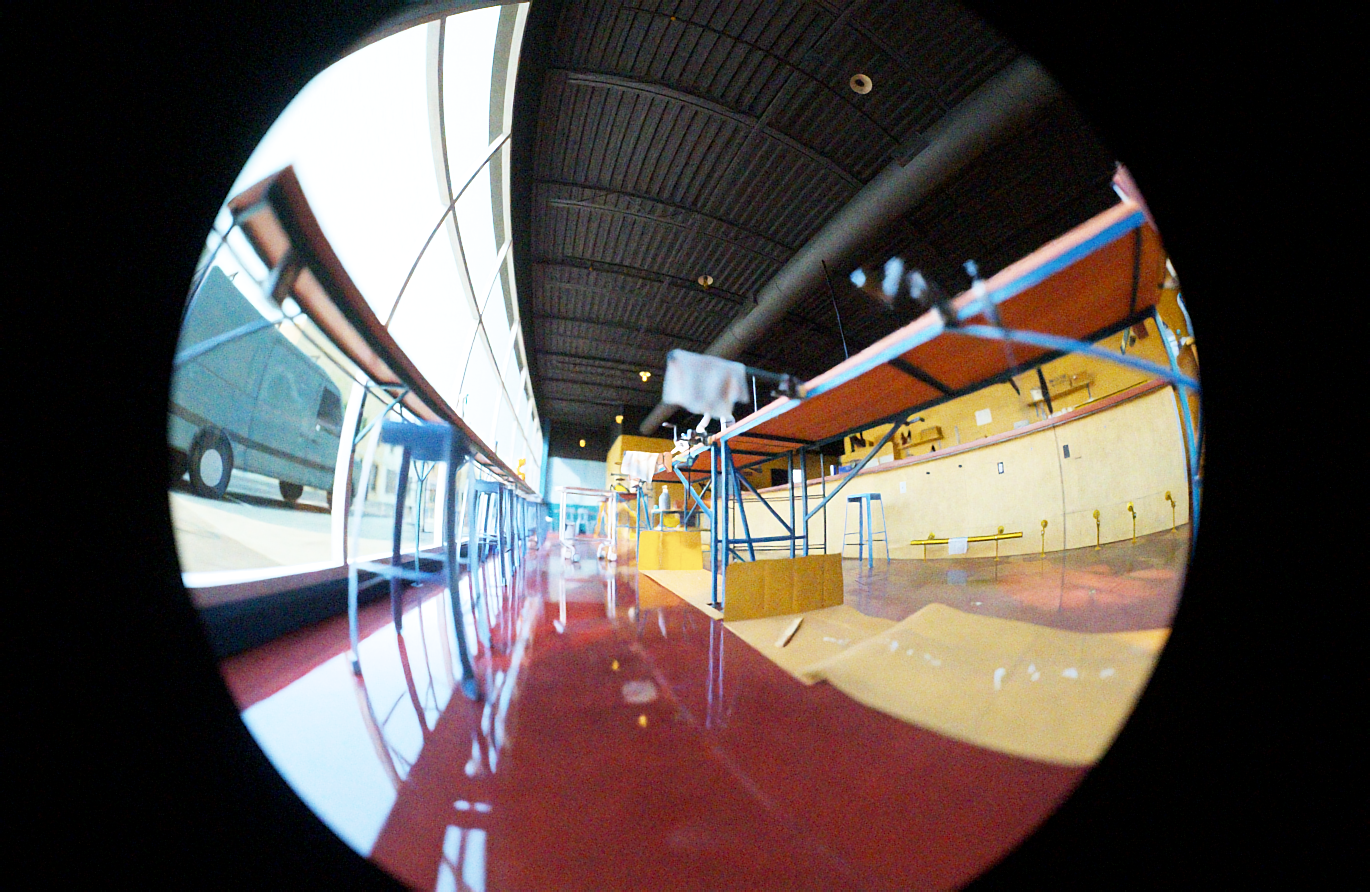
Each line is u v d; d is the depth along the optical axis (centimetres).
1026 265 36.1
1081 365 176.5
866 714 52.2
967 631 73.1
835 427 171.2
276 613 26.2
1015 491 171.8
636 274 457.3
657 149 244.9
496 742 39.7
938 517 250.8
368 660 46.4
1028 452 162.0
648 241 389.4
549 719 54.9
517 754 38.1
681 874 14.4
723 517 182.3
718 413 112.6
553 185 279.6
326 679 26.4
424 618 95.3
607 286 487.7
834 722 52.7
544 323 578.1
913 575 198.7
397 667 51.6
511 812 21.4
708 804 31.0
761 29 96.1
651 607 179.9
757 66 139.0
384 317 100.0
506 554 347.5
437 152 82.9
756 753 46.0
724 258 426.6
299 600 39.9
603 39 106.5
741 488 1092.8
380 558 107.2
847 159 230.1
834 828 19.7
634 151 248.0
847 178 222.9
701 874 14.4
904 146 145.1
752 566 159.6
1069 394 202.0
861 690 60.9
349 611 67.6
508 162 177.7
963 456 230.6
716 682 83.9
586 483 1200.6
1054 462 135.3
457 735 36.7
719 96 177.7
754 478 1122.4
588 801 29.5
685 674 90.4
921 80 82.5
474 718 45.5
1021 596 83.9
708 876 13.9
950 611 91.3
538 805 25.3
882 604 145.2
